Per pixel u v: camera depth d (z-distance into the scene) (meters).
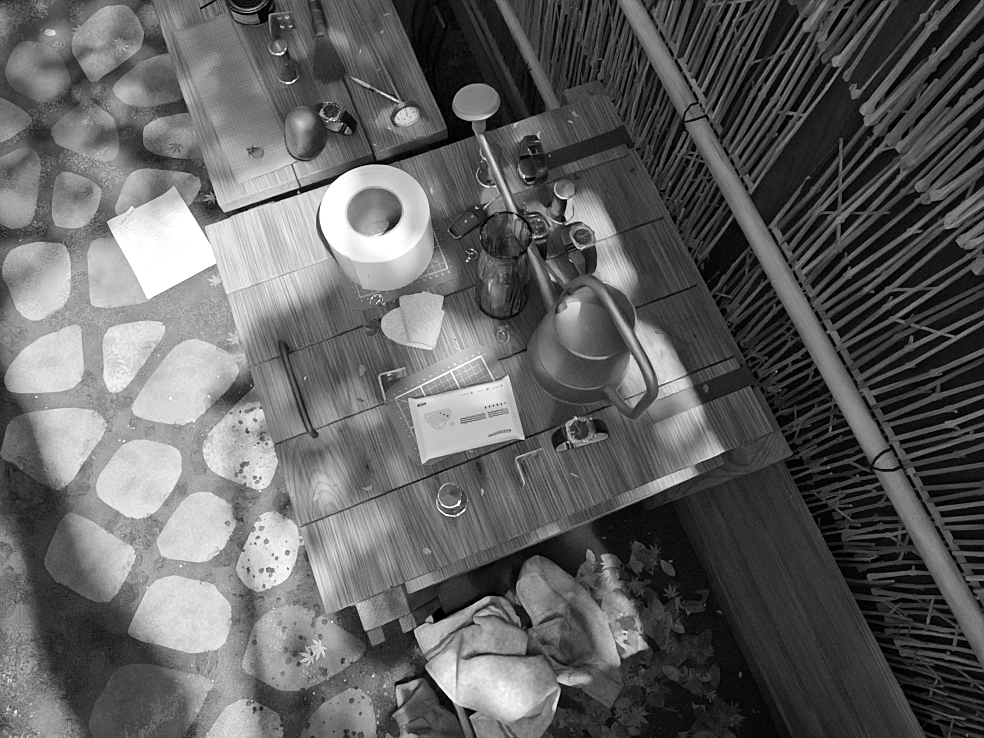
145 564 1.763
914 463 0.964
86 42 2.196
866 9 0.758
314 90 1.269
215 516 1.797
